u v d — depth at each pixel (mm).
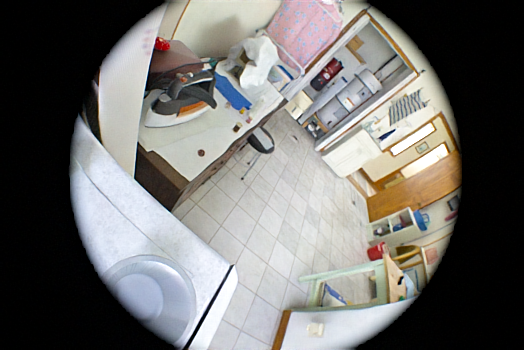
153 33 155
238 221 1417
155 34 158
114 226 176
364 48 2938
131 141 281
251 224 1482
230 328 950
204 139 628
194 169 535
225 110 808
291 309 1263
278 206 1819
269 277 1317
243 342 940
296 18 1315
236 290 1110
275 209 1766
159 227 210
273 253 1465
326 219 2276
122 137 258
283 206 1869
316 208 2261
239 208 1492
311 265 1664
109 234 169
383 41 2744
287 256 1541
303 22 1317
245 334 977
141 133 475
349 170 3150
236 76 1092
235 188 1580
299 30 1363
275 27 1402
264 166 2031
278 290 1300
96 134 335
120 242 172
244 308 1072
